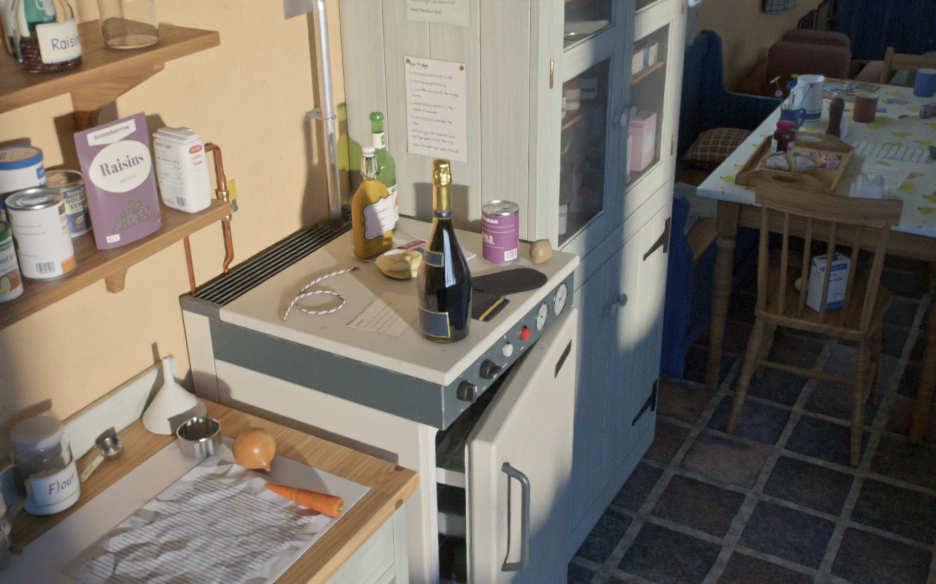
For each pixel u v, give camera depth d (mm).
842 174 3311
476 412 2077
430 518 1891
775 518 3015
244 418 1921
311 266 2081
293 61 2130
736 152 3573
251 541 1611
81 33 1580
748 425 3442
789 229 3264
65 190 1564
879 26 6782
